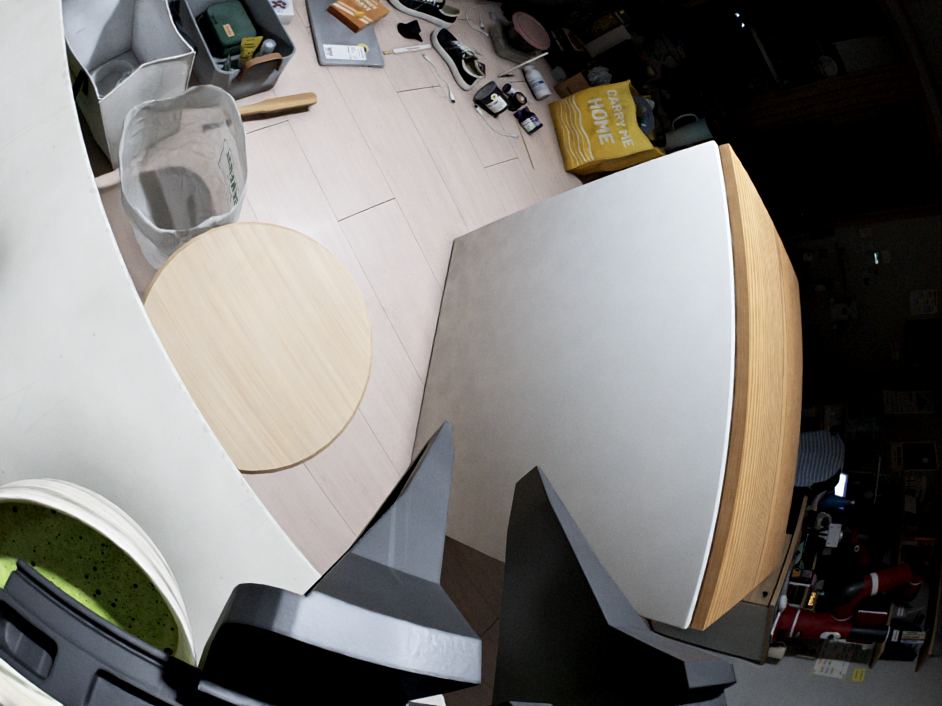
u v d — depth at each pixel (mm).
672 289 589
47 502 86
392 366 1054
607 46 1363
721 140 2592
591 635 78
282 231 469
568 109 1398
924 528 1037
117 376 160
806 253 2470
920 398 1769
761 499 550
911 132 1680
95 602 111
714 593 428
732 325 497
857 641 914
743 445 463
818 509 1696
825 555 1492
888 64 1235
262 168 864
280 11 813
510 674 91
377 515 98
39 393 132
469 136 1236
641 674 63
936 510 1081
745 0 2433
